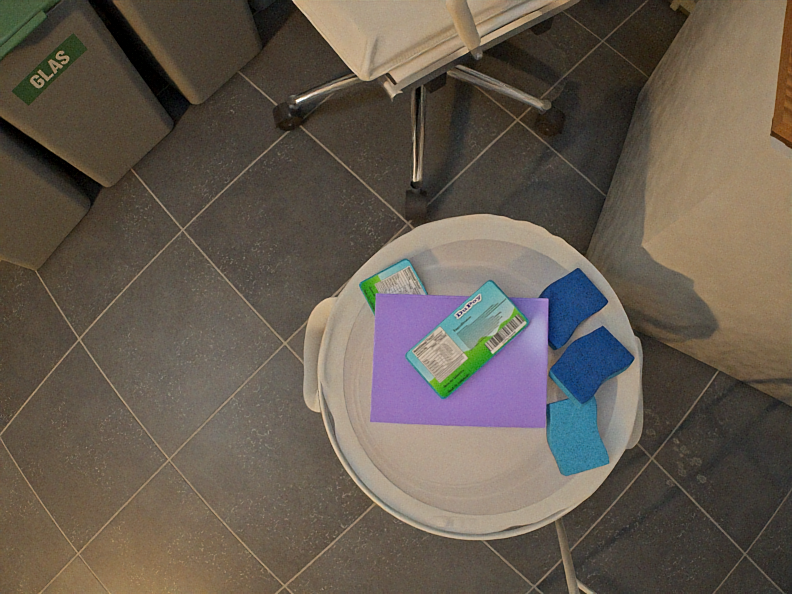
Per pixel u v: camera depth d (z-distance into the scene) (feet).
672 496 3.449
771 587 3.213
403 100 4.213
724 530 3.355
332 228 3.992
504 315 2.131
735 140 1.664
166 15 3.207
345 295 2.339
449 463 2.196
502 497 2.153
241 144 4.186
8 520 3.557
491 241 2.375
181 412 3.730
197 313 3.890
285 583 3.433
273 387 3.750
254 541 3.508
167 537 3.523
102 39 2.928
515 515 2.128
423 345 2.141
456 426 2.227
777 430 3.497
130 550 3.501
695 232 2.077
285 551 3.487
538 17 2.628
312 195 4.058
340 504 3.553
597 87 4.190
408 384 2.179
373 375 2.197
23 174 3.194
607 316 2.276
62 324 3.916
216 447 3.667
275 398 3.732
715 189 1.736
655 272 2.655
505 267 2.350
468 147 4.098
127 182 4.165
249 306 3.890
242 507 3.566
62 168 4.038
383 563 3.448
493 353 2.112
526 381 2.140
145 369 3.810
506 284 2.336
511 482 2.165
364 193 4.044
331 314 2.318
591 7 4.392
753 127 1.524
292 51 4.373
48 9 2.411
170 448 3.673
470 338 2.129
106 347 3.859
